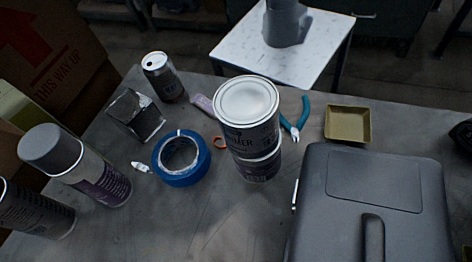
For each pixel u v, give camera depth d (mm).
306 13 958
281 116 545
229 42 1019
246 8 1783
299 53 925
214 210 472
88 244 475
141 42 2286
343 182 349
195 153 543
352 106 520
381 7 1485
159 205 494
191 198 491
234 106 347
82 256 465
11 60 516
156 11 2203
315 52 915
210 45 2112
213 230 453
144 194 511
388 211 323
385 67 1705
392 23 1539
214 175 509
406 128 498
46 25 564
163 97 598
